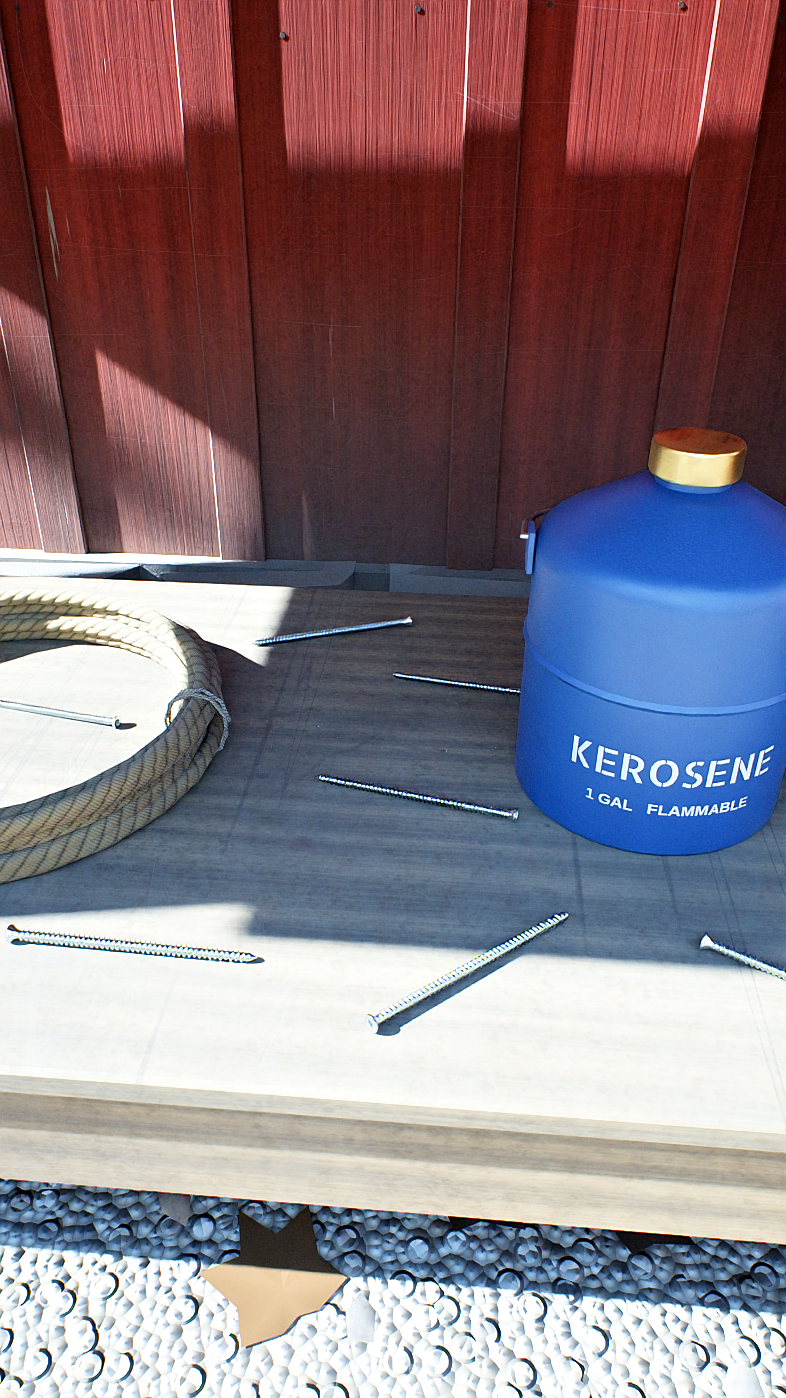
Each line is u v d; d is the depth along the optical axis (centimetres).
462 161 83.6
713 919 55.4
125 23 80.9
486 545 101.3
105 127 85.0
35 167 87.1
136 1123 49.8
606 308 89.2
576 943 53.8
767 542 53.0
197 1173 51.6
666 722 54.9
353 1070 46.8
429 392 94.4
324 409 96.1
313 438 97.7
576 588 54.2
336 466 99.0
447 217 86.4
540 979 51.6
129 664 78.9
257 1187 51.8
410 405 95.2
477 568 102.7
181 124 84.4
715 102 79.9
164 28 80.9
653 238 86.0
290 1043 48.1
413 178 85.1
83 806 57.7
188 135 84.2
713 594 51.1
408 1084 46.2
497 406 93.9
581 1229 63.8
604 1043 48.2
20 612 80.5
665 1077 46.6
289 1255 62.0
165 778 63.2
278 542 103.8
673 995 50.8
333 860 59.3
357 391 94.9
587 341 90.8
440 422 95.8
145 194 87.5
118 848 60.1
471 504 99.1
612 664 54.4
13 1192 65.6
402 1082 46.3
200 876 58.1
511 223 85.6
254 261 89.6
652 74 79.8
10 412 98.8
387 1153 49.4
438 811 63.4
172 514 103.1
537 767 62.2
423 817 62.8
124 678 77.1
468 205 85.2
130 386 96.5
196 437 98.6
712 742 55.4
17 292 92.0
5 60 82.5
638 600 52.0
